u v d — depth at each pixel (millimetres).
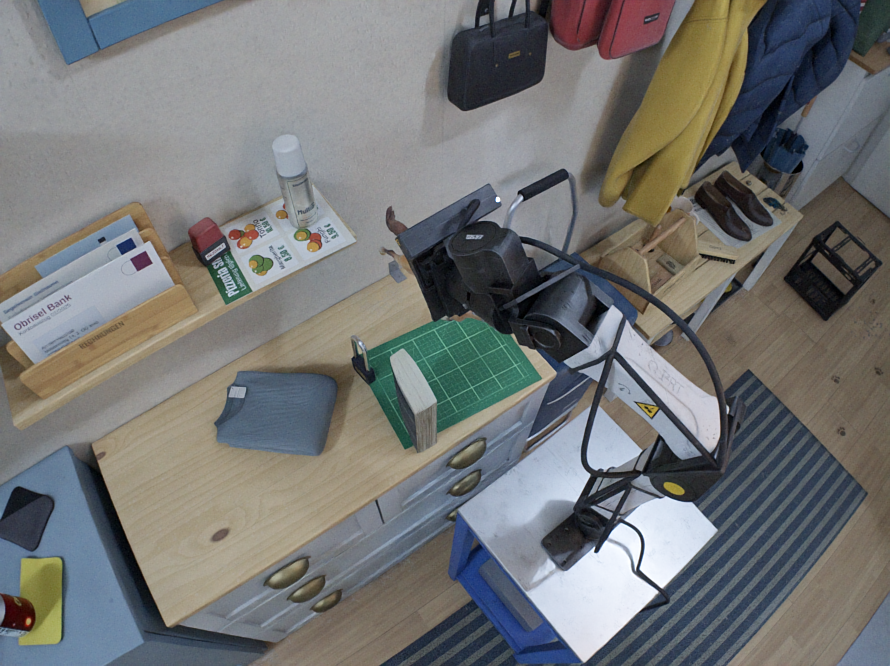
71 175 627
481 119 1033
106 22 508
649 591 893
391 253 796
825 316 2125
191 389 1064
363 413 1041
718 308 2178
